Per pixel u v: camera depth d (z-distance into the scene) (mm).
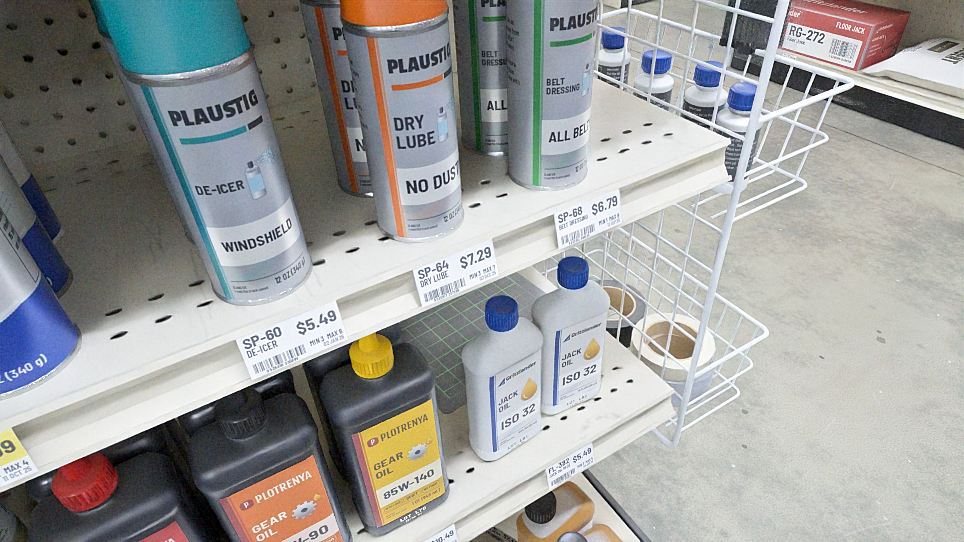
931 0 2547
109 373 358
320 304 401
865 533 1179
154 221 483
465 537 653
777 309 1664
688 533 1191
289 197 387
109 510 442
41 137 561
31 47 525
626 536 983
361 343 504
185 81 311
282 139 587
